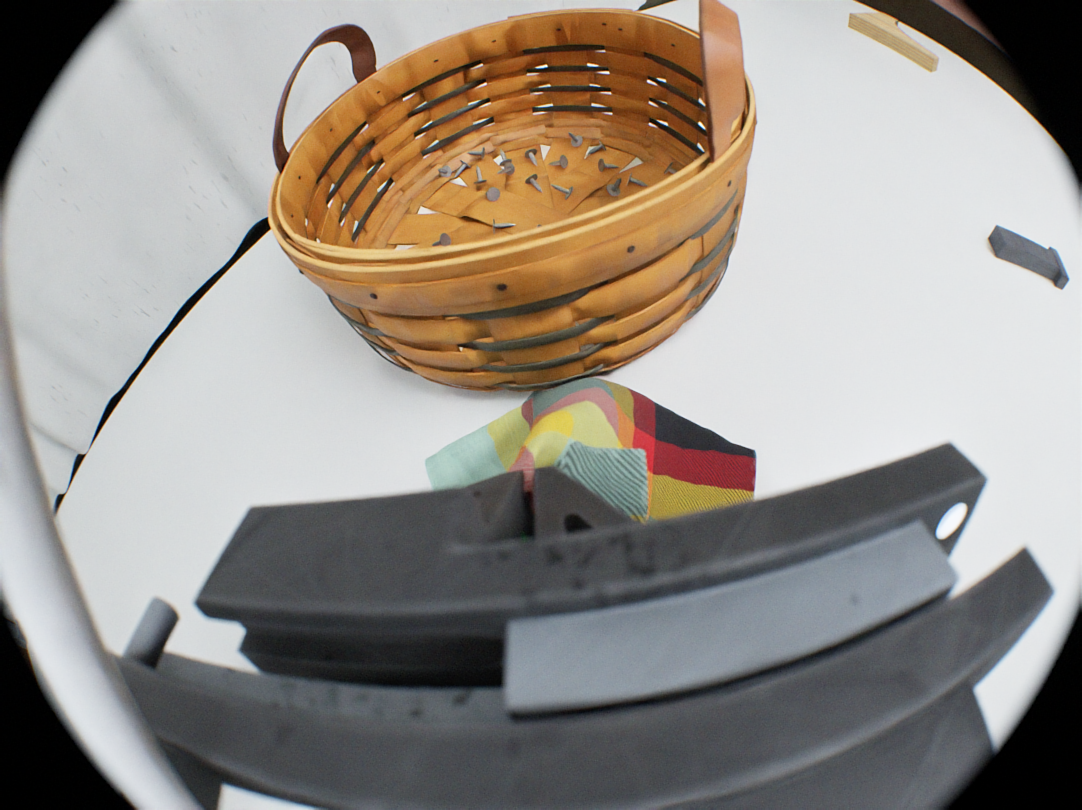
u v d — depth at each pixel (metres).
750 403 0.196
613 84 0.256
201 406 0.272
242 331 0.294
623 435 0.163
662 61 0.211
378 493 0.214
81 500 0.272
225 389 0.272
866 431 0.177
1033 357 0.159
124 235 0.251
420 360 0.185
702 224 0.144
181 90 0.211
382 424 0.231
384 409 0.234
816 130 0.272
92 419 0.301
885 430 0.174
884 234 0.220
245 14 0.203
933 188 0.229
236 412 0.260
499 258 0.123
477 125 0.301
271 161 0.321
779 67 0.325
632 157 0.282
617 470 0.097
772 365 0.201
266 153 0.313
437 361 0.180
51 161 0.144
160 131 0.228
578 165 0.286
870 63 0.322
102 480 0.273
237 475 0.238
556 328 0.161
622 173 0.276
